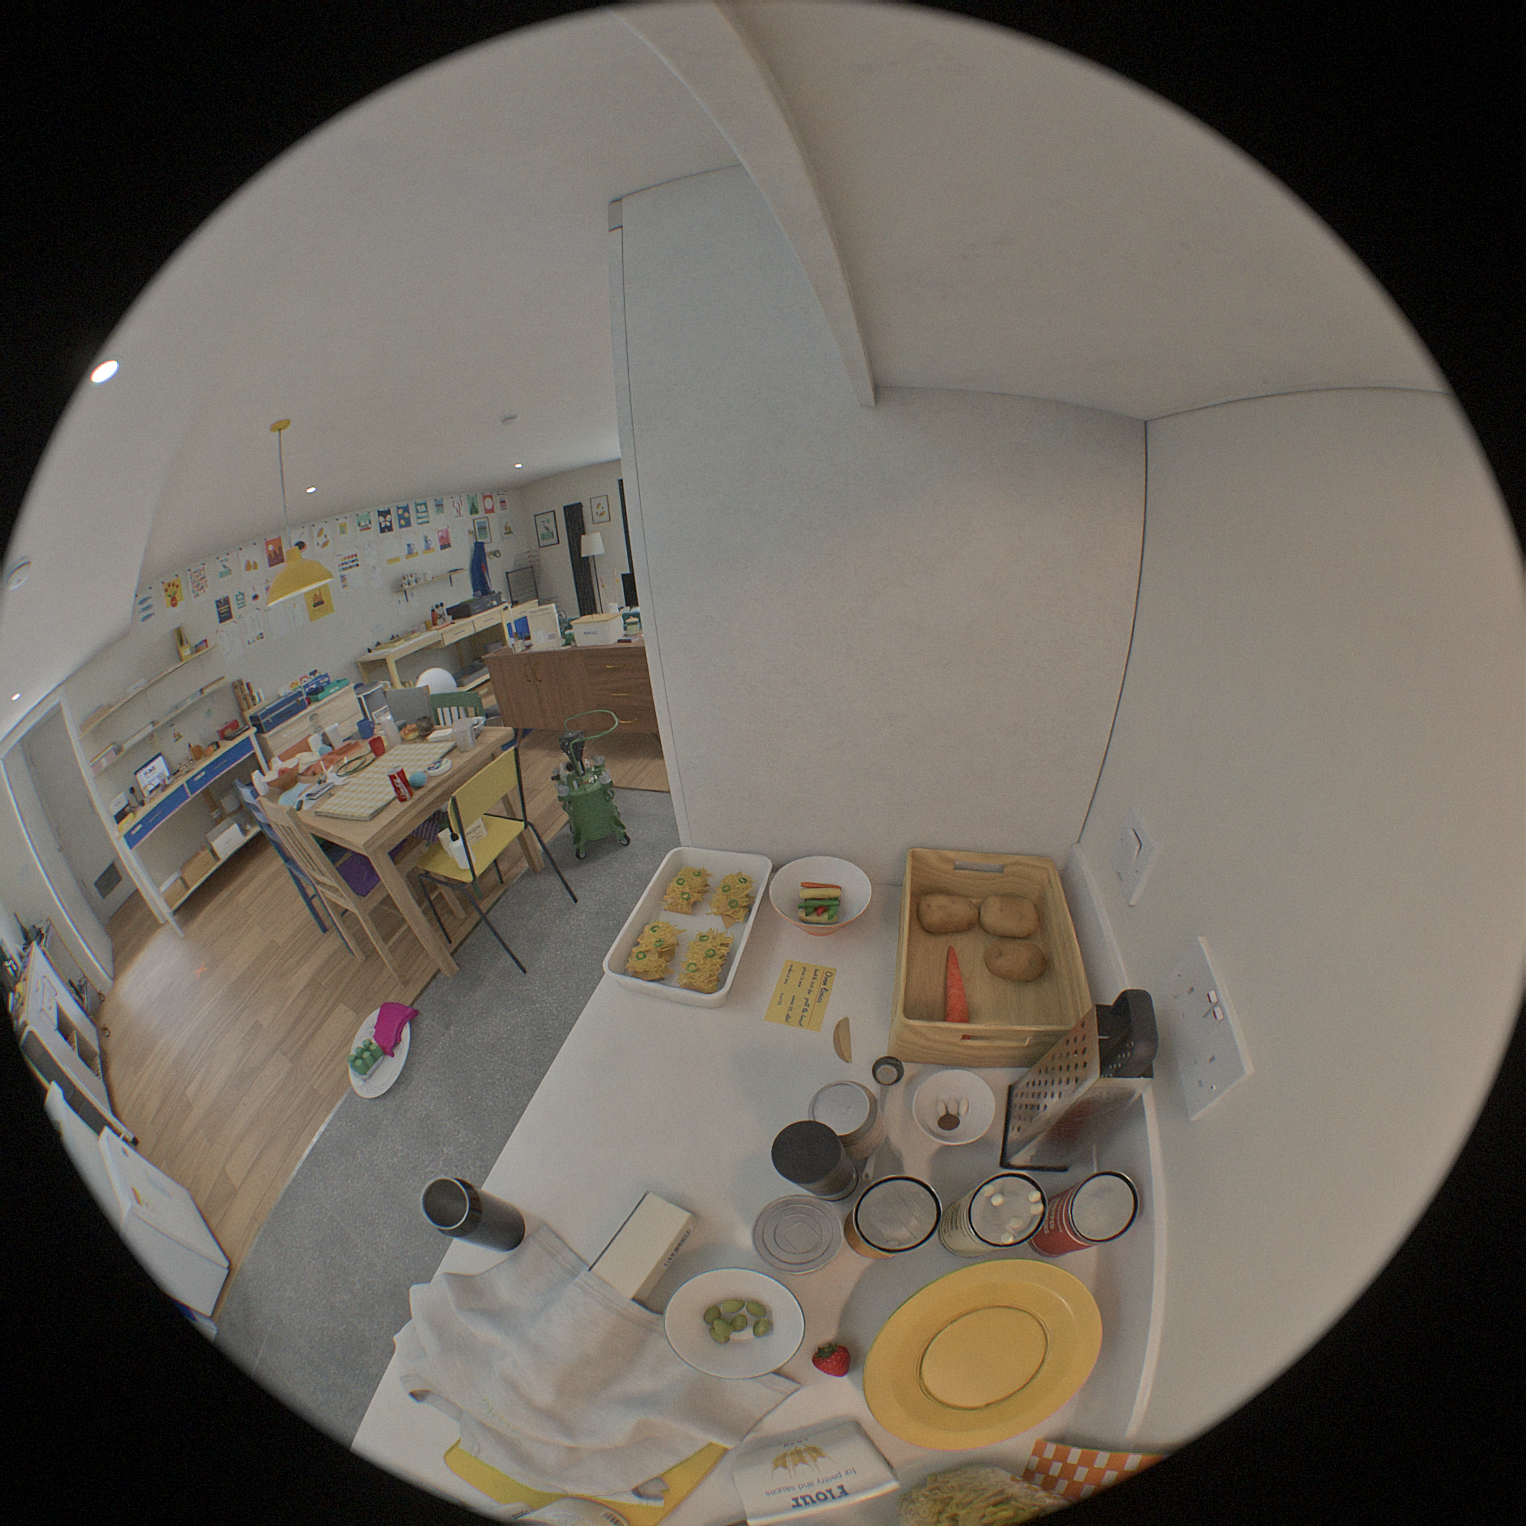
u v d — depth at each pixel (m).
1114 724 0.539
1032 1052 0.439
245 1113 0.801
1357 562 0.109
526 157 0.152
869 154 0.061
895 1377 0.148
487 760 1.856
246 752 2.165
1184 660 0.360
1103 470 0.388
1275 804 0.222
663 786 2.848
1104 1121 0.284
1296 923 0.180
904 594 0.539
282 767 1.611
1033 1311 0.175
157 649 1.458
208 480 0.841
